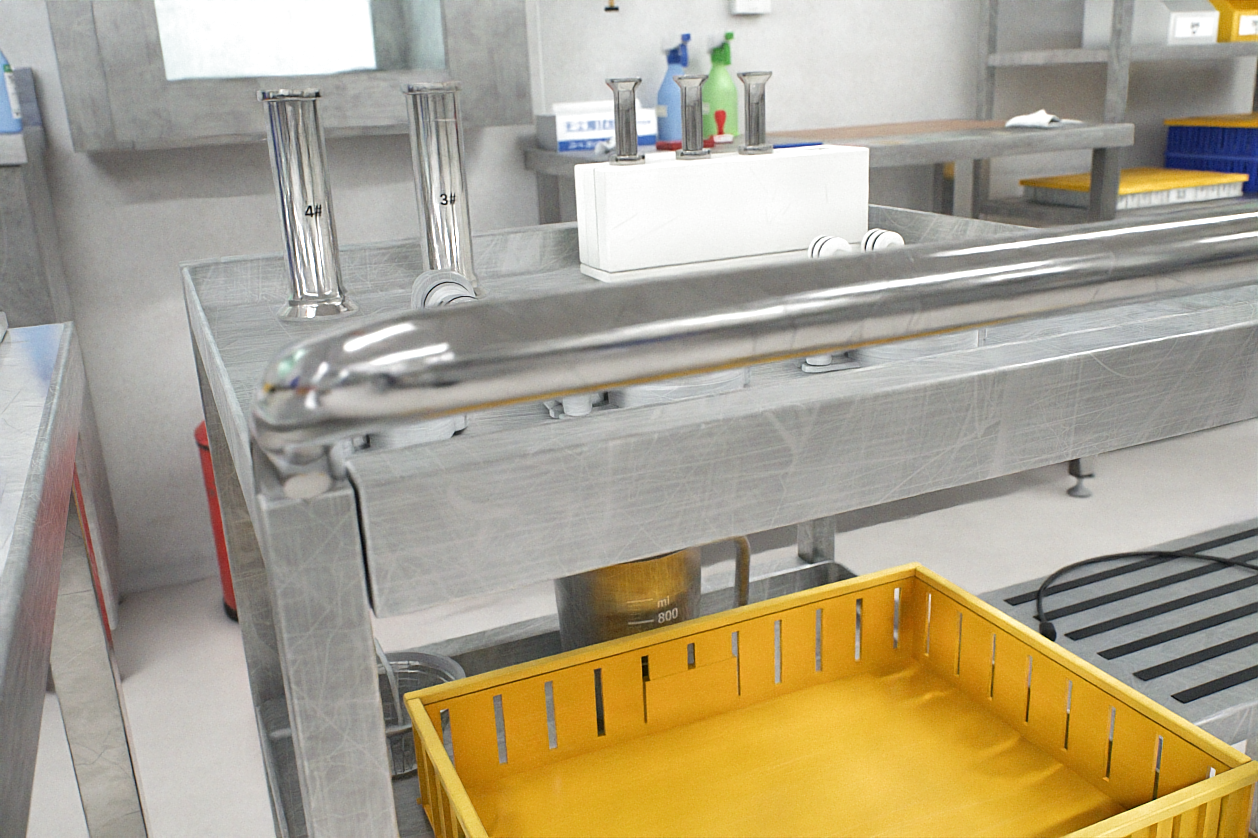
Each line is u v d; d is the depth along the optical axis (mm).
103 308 2082
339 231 2224
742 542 855
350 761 326
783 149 818
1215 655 884
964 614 796
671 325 249
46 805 1553
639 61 2390
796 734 773
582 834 681
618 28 2353
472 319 234
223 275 715
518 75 2035
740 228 771
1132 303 315
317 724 319
